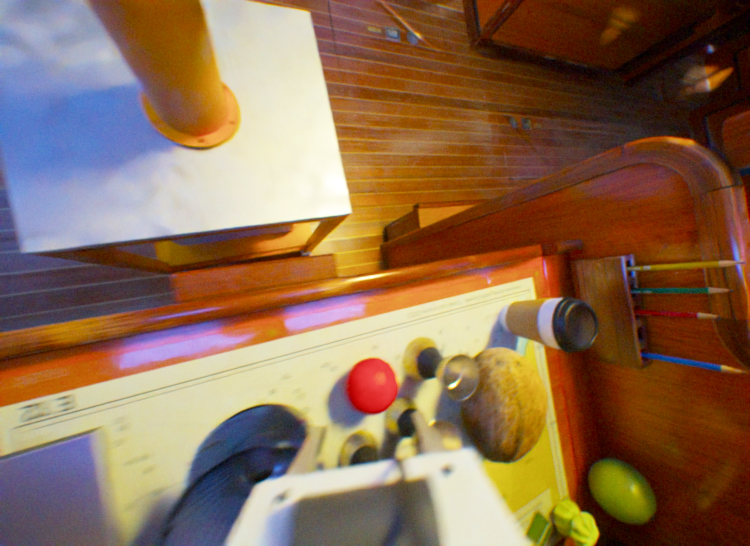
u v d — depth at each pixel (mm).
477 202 1071
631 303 391
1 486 198
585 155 1904
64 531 210
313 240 788
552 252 448
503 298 422
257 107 461
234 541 113
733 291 317
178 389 257
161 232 399
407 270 331
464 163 1480
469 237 723
